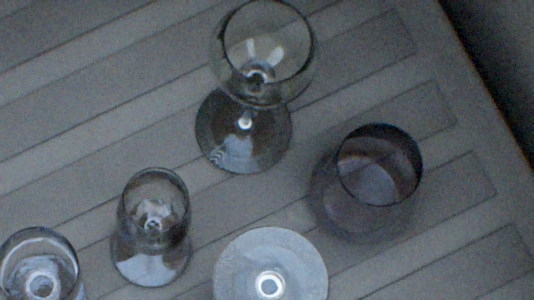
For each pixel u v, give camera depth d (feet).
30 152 4.483
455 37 4.584
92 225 4.451
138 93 4.512
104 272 4.419
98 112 4.499
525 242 4.479
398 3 4.592
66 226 4.448
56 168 4.477
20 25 4.537
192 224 4.450
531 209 4.496
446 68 4.562
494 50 4.834
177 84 4.530
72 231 4.446
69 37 4.535
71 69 4.529
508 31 4.663
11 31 4.533
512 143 4.532
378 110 4.524
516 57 4.697
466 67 4.564
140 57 4.531
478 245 4.463
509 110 4.947
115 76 4.519
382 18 4.572
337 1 4.581
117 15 4.550
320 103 4.533
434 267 4.448
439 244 4.471
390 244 4.456
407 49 4.558
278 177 4.481
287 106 4.518
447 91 4.550
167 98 4.522
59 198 4.452
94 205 4.451
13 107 4.494
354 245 4.453
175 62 4.531
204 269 4.438
